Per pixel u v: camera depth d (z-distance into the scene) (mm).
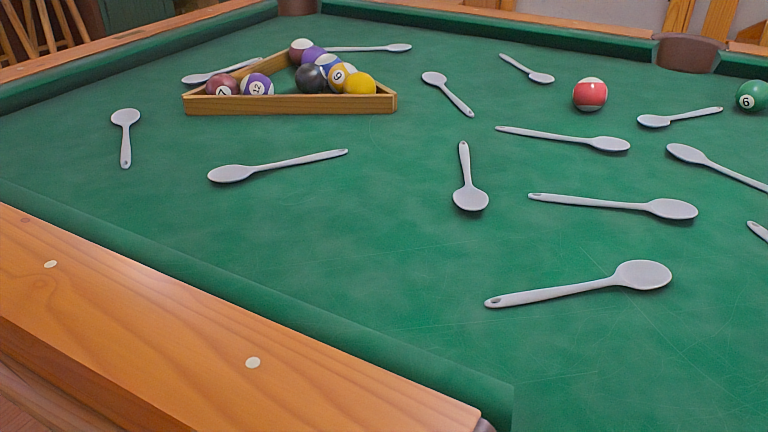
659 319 506
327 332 432
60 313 447
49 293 461
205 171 736
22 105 908
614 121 884
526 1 3135
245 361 402
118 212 651
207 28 1205
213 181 713
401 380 388
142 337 420
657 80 1051
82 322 437
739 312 514
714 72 1087
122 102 938
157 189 696
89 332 431
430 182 715
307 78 928
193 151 785
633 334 490
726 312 514
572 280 553
